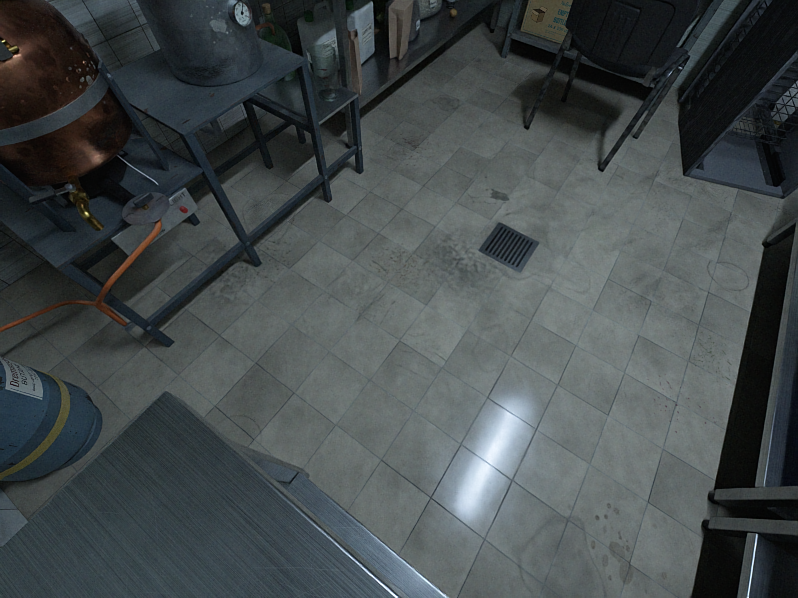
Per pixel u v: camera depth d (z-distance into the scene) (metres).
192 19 0.972
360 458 1.209
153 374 1.330
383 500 1.150
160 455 0.417
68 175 0.871
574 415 1.303
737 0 1.991
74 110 0.799
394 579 0.891
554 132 2.128
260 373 1.344
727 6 2.027
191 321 1.442
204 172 1.124
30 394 0.956
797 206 1.879
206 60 1.061
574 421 1.292
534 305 1.529
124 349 1.375
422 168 1.935
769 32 1.622
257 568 0.367
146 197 0.931
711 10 1.807
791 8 1.528
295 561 0.371
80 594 0.353
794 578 0.917
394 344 1.420
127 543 0.374
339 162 1.695
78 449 1.117
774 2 1.652
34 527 0.379
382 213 1.764
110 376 1.321
